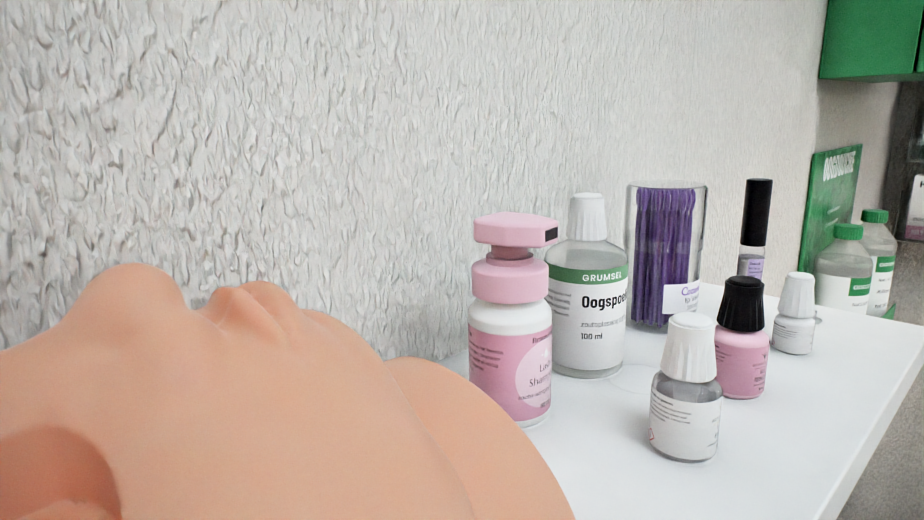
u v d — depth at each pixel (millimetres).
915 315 1162
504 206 354
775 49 621
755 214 367
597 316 295
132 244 212
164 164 215
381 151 283
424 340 325
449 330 338
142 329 114
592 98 400
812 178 779
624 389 294
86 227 201
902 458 1227
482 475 156
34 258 192
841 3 702
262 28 232
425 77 294
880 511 1278
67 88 190
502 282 243
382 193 288
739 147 597
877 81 872
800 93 702
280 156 247
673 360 228
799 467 227
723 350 278
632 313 381
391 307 304
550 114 370
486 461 160
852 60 705
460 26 305
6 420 101
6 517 101
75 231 199
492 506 151
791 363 319
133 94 204
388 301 302
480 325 252
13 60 180
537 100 359
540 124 365
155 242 217
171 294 121
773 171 682
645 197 355
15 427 101
